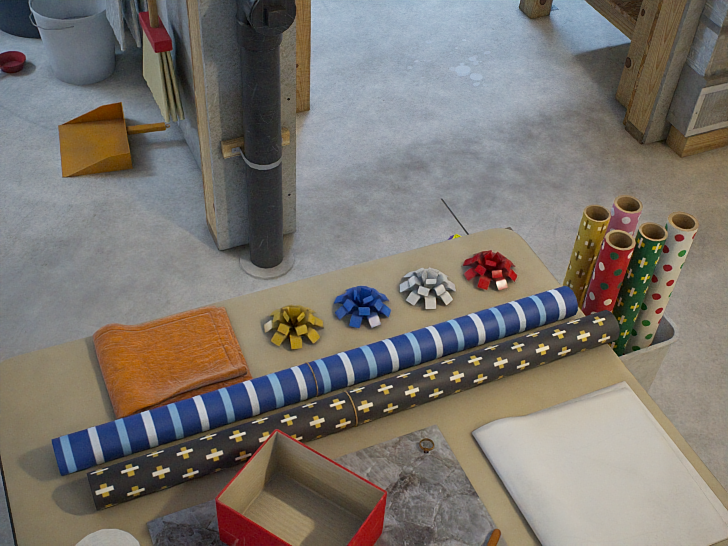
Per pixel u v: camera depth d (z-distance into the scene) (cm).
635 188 278.7
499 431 123.5
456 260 149.0
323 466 111.5
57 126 286.1
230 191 236.2
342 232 258.1
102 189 266.0
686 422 217.1
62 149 277.9
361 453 121.6
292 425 119.1
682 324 239.5
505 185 276.5
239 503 112.0
